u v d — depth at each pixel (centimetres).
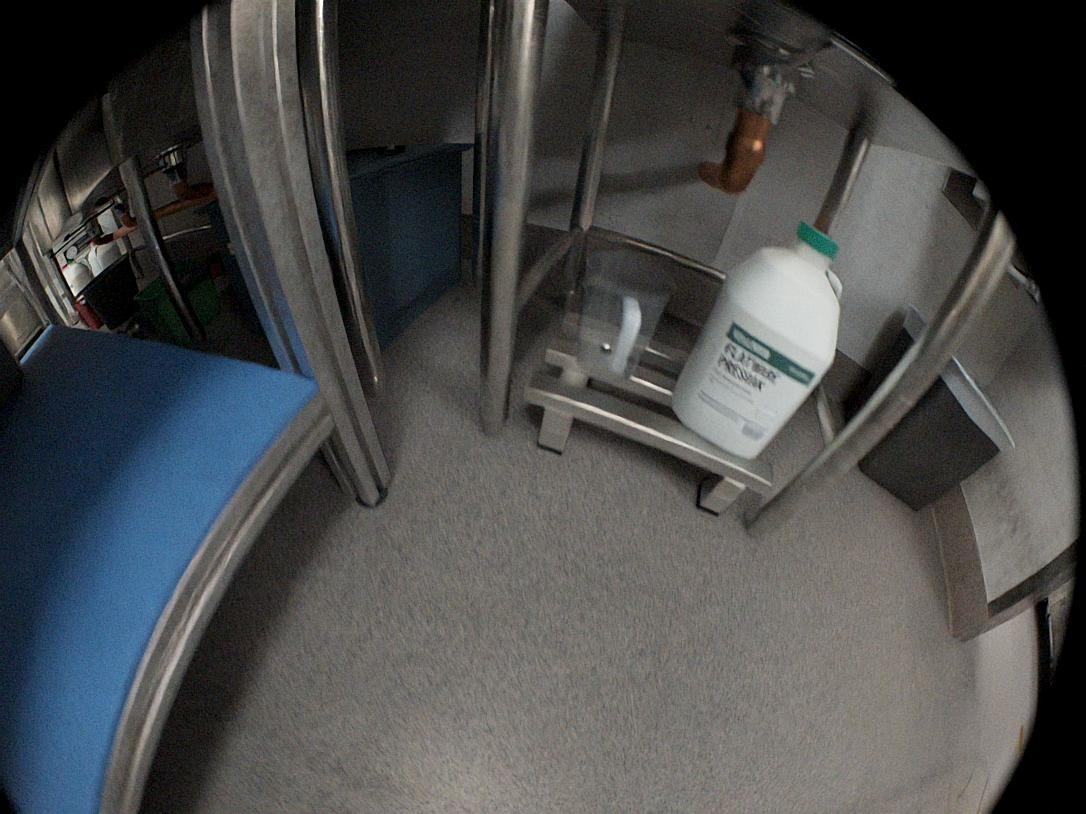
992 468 31.8
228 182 12.4
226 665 35.5
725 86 27.8
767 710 35.7
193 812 24.0
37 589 14.5
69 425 24.8
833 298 22.6
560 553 46.3
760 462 42.1
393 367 62.3
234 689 34.2
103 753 10.5
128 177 22.0
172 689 18.5
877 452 52.6
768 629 41.5
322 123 19.9
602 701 37.3
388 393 58.9
